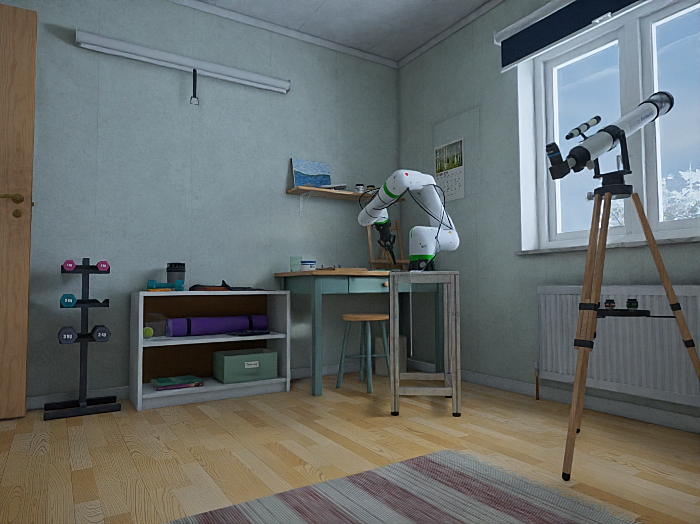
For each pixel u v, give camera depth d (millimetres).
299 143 3459
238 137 3217
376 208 2987
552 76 2938
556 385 2660
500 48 3054
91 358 2699
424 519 1308
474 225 3210
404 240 3851
